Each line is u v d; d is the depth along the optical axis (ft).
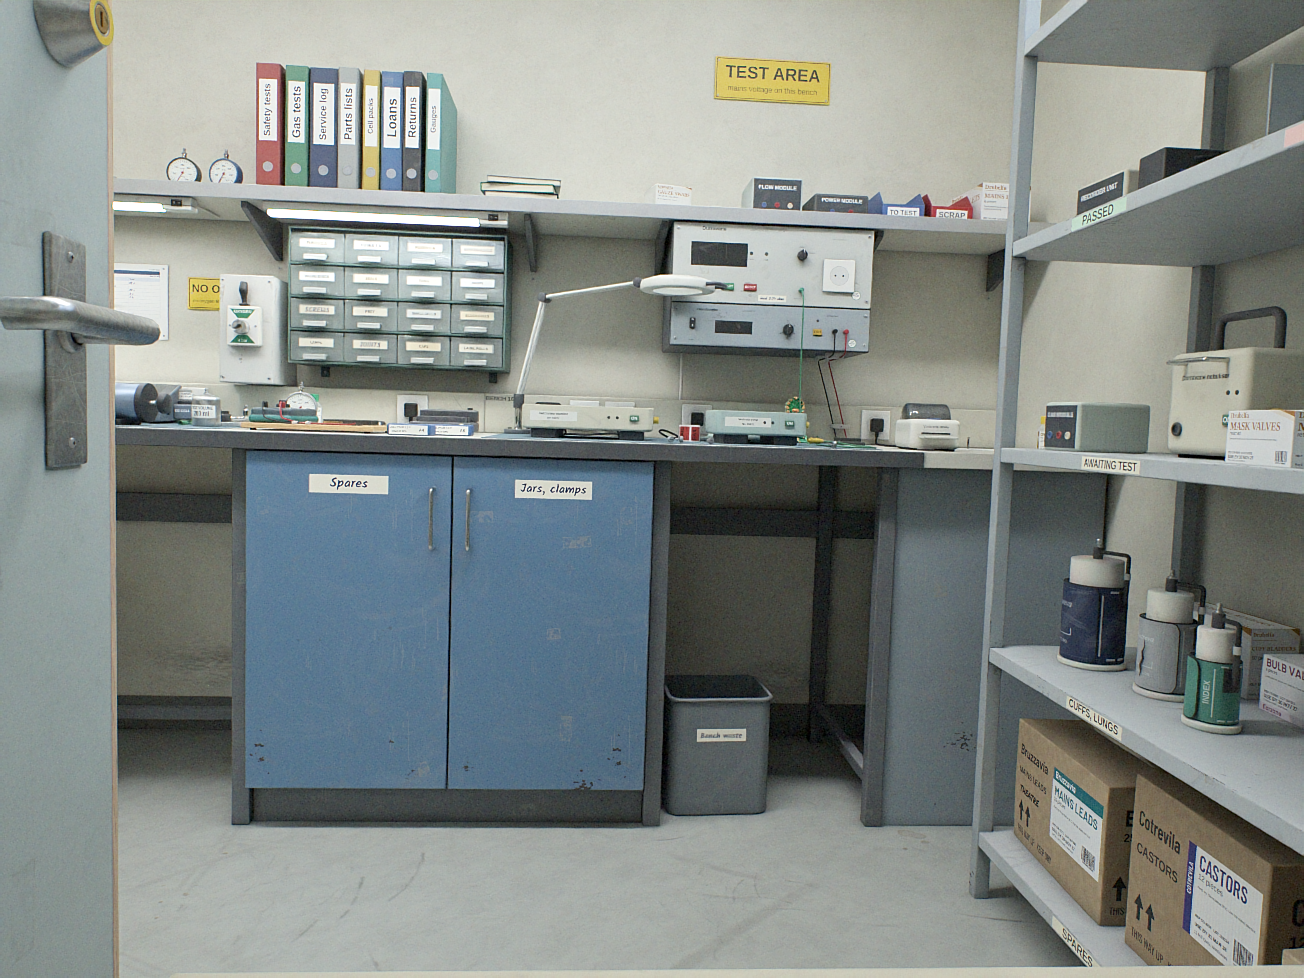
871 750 7.073
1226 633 4.377
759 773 7.259
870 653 7.088
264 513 6.536
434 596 6.653
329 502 6.559
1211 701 4.391
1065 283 7.876
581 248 8.701
